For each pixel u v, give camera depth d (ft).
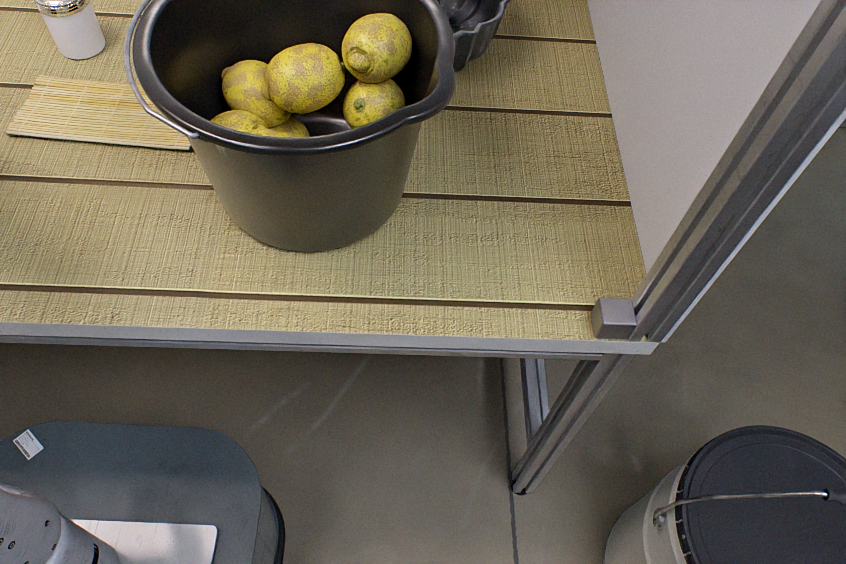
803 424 4.953
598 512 4.505
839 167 6.430
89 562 2.858
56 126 2.938
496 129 3.144
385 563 4.243
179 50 2.427
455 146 3.067
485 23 3.044
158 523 3.326
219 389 4.799
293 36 2.774
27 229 2.667
